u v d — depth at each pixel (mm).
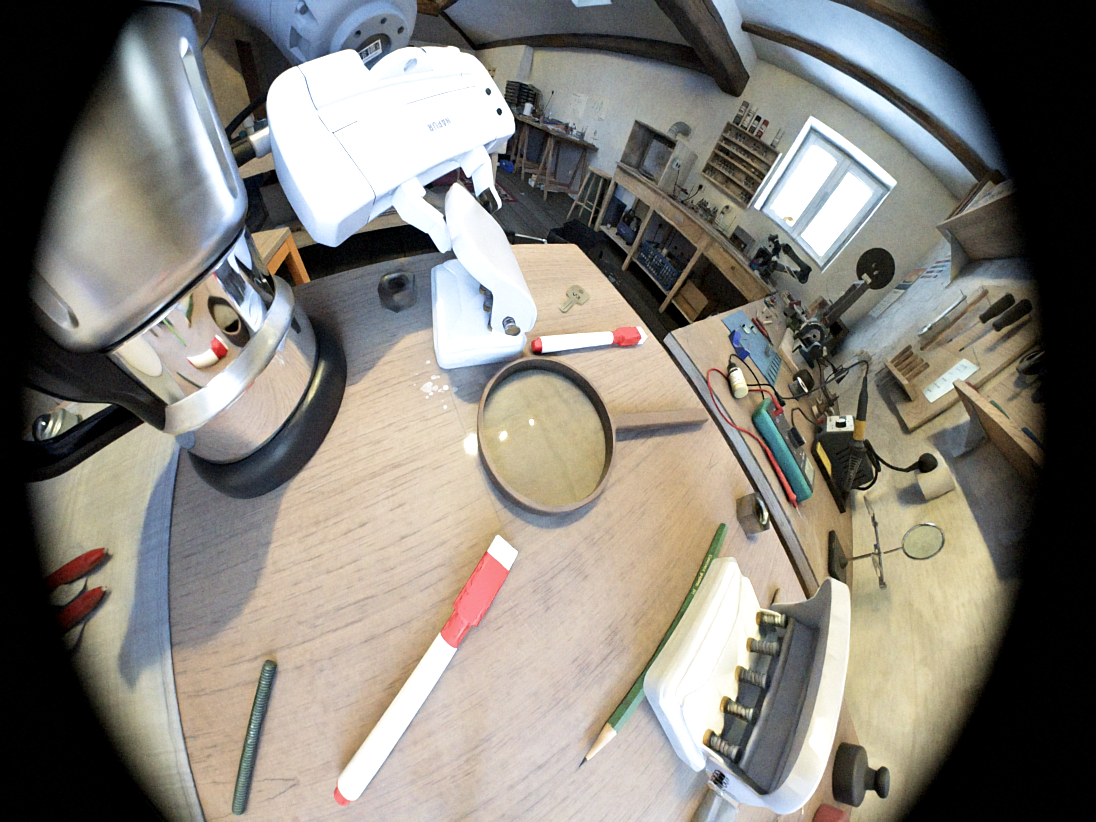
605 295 263
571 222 2025
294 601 71
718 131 1404
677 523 144
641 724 79
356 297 170
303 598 74
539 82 2914
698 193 1802
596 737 74
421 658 79
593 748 69
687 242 2086
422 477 121
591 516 134
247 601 61
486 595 92
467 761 60
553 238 1778
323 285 167
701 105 1412
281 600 69
